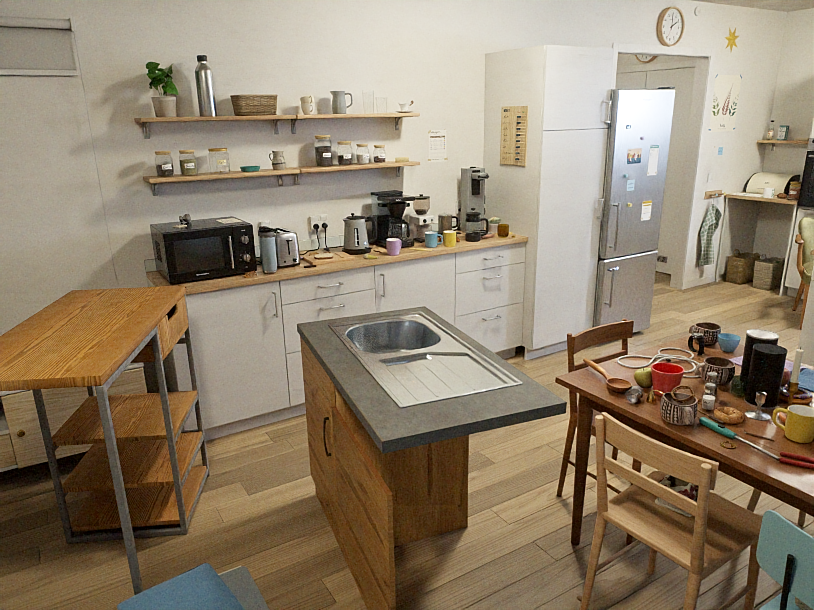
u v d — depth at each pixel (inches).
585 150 163.65
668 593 89.94
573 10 179.41
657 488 71.27
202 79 126.80
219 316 127.20
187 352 113.61
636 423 85.07
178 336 105.13
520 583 92.44
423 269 151.17
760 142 240.97
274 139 143.24
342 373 83.84
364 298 144.42
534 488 115.75
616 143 166.08
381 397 76.45
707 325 106.51
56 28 115.05
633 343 186.87
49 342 83.54
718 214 236.26
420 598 89.96
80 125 122.32
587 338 105.74
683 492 78.34
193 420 129.96
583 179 165.98
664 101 171.82
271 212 147.29
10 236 120.88
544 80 150.92
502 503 111.49
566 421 140.57
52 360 77.17
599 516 80.40
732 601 77.55
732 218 245.93
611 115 164.81
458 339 95.17
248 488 117.60
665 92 171.11
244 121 138.67
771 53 234.05
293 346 137.87
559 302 173.23
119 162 127.60
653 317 209.96
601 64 158.92
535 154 157.90
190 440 115.30
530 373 166.88
